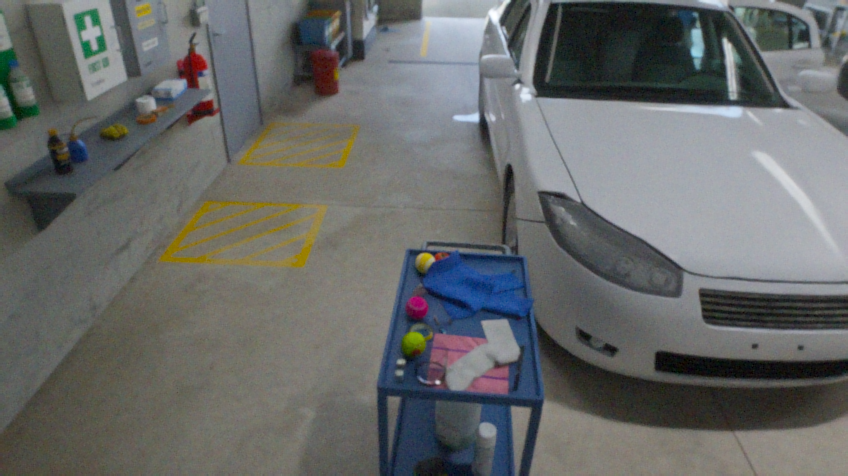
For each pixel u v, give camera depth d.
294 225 3.683
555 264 2.242
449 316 1.632
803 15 4.198
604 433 2.250
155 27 3.022
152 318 2.817
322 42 6.343
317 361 2.581
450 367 1.437
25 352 2.292
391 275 3.204
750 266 1.939
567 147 2.540
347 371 2.530
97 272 2.801
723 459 2.141
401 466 1.825
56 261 2.478
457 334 1.565
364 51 7.749
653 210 2.153
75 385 2.402
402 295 1.717
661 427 2.279
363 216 3.811
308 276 3.177
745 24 6.393
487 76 3.215
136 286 3.052
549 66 3.225
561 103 2.940
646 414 2.340
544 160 2.478
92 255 2.753
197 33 3.854
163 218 3.489
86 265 2.706
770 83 3.207
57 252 2.483
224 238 3.519
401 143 5.017
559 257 2.216
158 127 2.810
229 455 2.119
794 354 2.007
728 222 2.085
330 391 2.421
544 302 2.386
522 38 3.644
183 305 2.917
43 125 2.352
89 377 2.447
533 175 2.424
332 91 6.261
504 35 4.328
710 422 2.303
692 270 1.955
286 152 4.780
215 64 4.161
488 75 3.207
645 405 2.383
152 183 3.332
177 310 2.879
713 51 3.939
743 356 2.021
